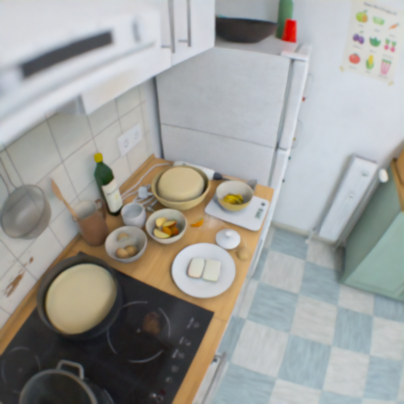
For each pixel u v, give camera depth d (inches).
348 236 70.87
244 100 35.67
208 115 40.00
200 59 33.86
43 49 5.17
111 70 8.04
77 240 34.26
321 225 71.10
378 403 40.05
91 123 31.05
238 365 52.18
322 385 46.66
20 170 23.01
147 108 42.45
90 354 23.35
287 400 45.23
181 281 29.74
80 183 32.57
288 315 60.57
